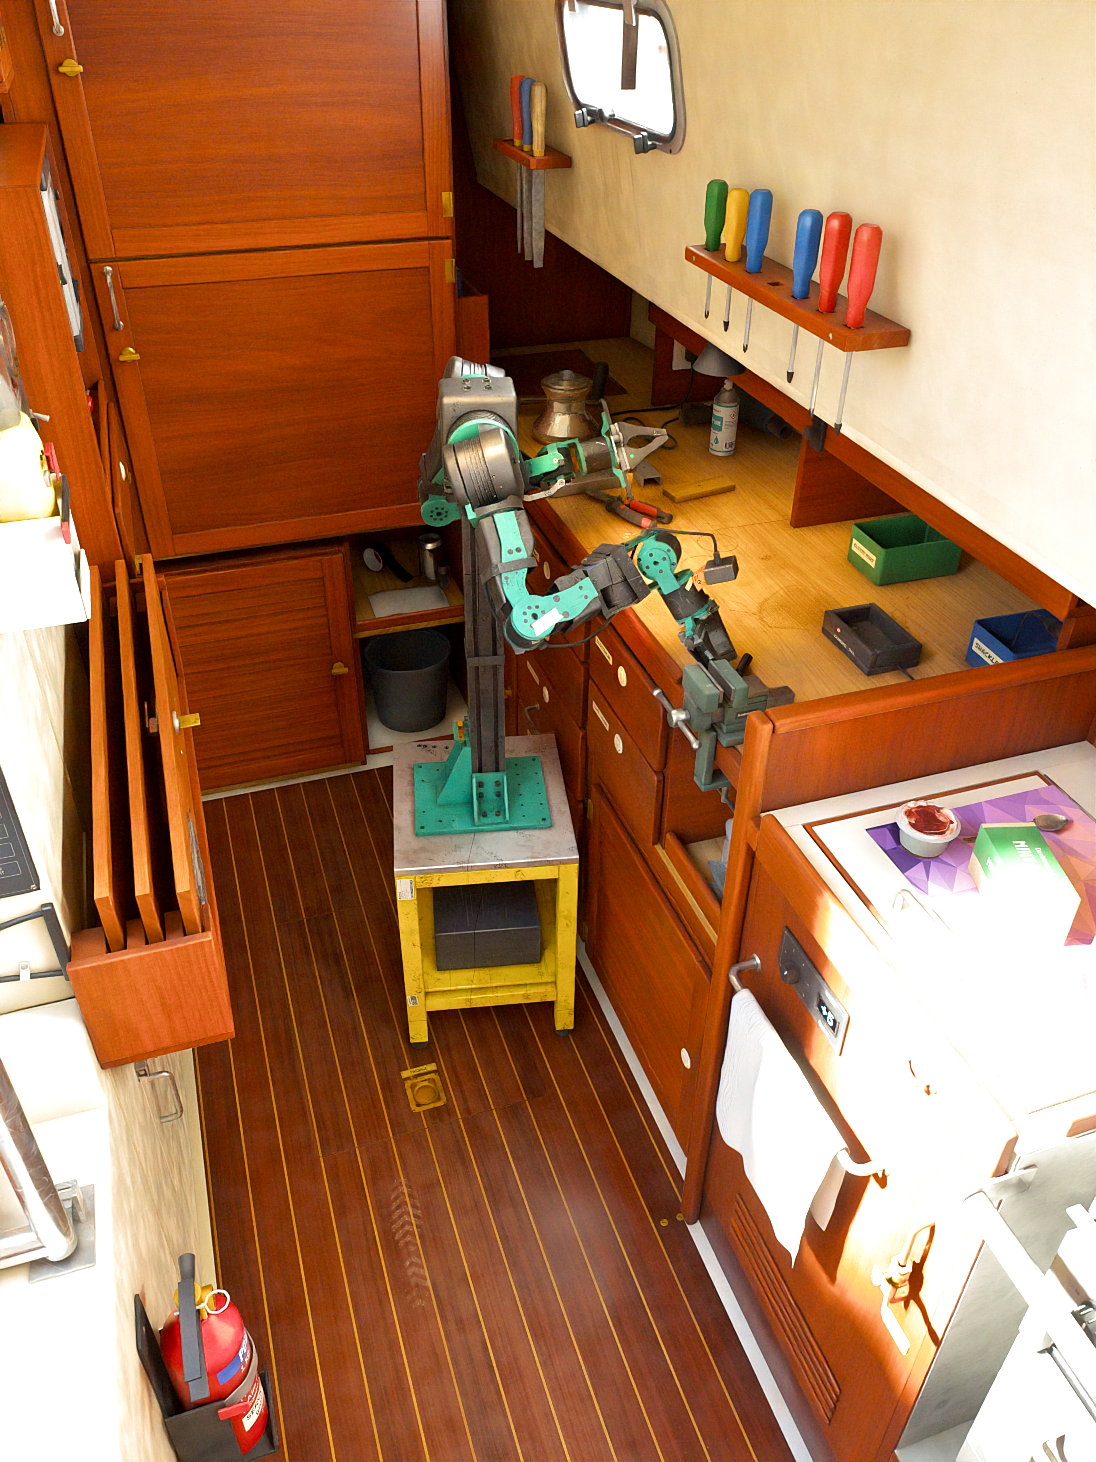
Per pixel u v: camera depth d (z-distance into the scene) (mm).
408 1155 2018
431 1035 2234
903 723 1397
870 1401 1401
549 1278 1840
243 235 2153
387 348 2366
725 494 2215
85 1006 1187
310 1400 1684
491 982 2152
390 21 2041
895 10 1045
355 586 2946
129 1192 1283
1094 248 913
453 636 3149
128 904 1321
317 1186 1967
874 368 1295
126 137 2008
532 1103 2110
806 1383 1573
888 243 1184
